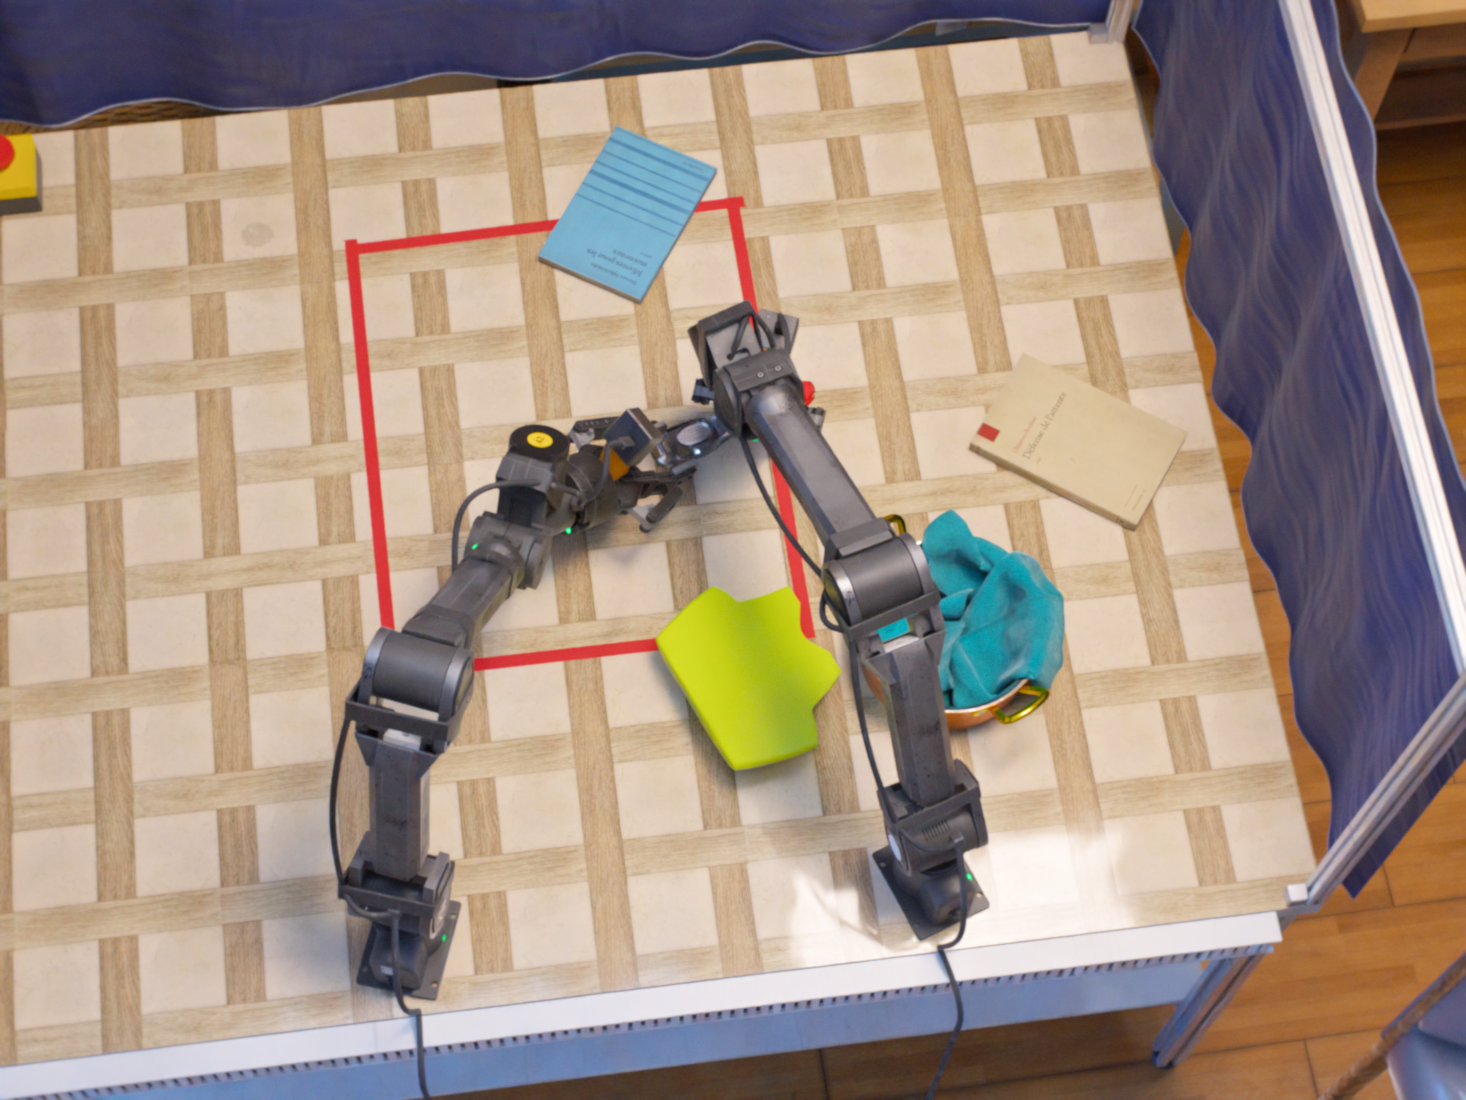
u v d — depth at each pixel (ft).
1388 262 7.104
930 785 7.643
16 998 8.007
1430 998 8.822
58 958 8.063
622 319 9.055
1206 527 8.760
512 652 8.522
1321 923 10.725
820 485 7.546
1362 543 7.583
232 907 8.142
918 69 9.520
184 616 8.553
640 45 9.474
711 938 8.129
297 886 8.174
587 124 9.392
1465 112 11.606
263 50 9.072
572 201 9.199
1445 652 6.971
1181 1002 9.818
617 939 8.122
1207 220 8.763
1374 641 7.637
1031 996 9.807
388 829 7.375
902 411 8.924
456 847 8.238
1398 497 7.217
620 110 9.420
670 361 8.989
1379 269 6.986
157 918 8.122
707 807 8.310
